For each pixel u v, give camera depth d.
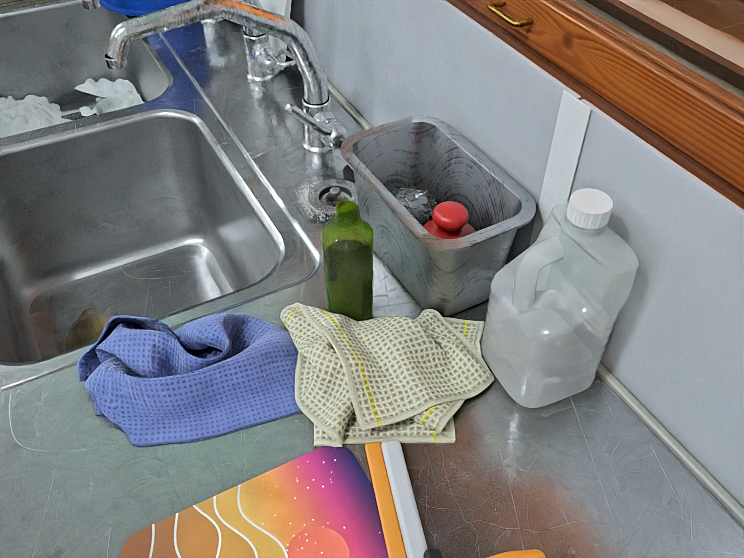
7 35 1.589
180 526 0.728
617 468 0.779
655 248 0.727
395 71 1.098
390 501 0.734
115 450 0.794
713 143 0.738
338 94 1.314
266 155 1.189
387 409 0.800
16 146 1.214
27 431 0.812
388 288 0.971
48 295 1.378
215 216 1.388
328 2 1.233
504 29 0.979
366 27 1.136
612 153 0.736
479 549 0.715
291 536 0.720
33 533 0.727
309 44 1.067
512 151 0.893
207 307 0.951
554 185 0.835
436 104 1.021
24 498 0.754
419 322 0.889
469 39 0.895
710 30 1.010
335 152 1.195
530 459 0.786
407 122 0.987
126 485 0.764
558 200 0.838
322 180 1.141
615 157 0.734
